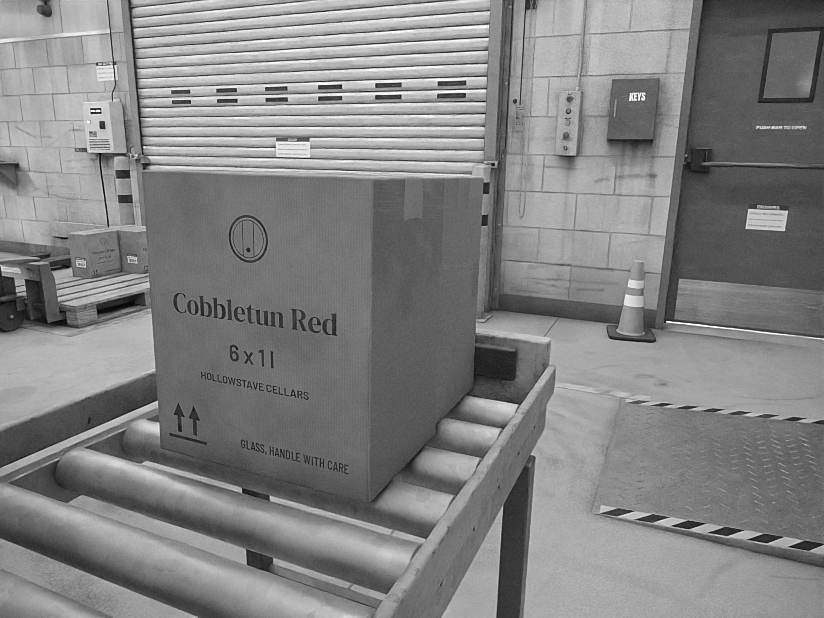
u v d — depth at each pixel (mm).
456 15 3886
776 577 1606
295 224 583
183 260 648
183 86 4869
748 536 1731
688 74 3497
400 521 632
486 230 3897
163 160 5109
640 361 3274
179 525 634
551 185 3947
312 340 601
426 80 4060
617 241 3862
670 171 3649
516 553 886
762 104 3549
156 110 5020
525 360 927
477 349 939
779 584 1580
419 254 660
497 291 4249
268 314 616
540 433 938
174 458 749
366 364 582
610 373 3089
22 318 3690
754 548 1711
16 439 677
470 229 847
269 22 4423
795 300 3708
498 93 3864
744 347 3539
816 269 3628
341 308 581
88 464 687
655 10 3490
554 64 3773
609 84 3675
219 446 681
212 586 499
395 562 537
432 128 4119
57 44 5372
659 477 2075
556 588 1557
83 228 5734
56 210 5856
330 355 597
